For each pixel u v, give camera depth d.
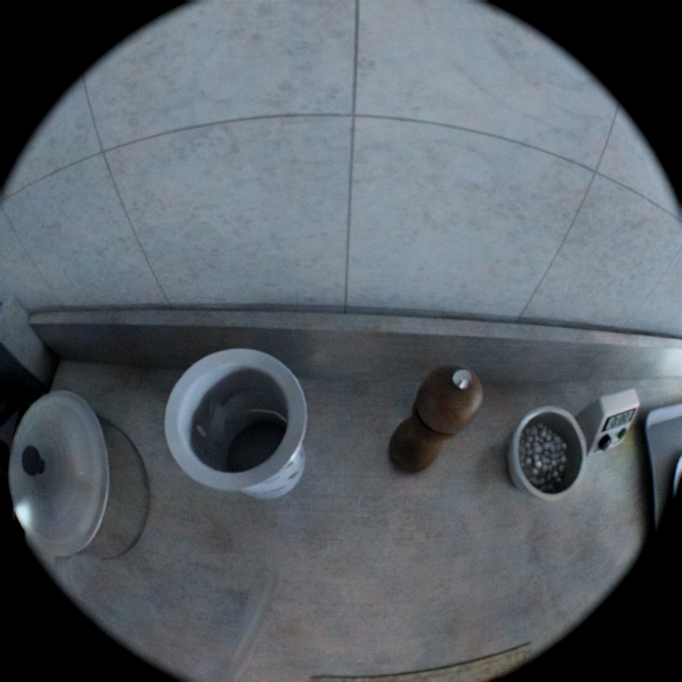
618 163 0.164
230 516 0.311
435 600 0.260
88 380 0.389
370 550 0.296
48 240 0.253
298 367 0.379
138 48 0.118
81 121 0.154
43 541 0.179
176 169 0.213
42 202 0.209
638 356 0.333
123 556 0.267
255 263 0.302
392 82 0.160
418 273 0.305
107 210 0.237
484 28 0.112
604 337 0.318
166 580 0.260
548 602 0.236
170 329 0.325
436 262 0.292
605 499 0.299
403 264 0.297
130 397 0.379
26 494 0.195
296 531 0.306
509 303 0.330
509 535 0.294
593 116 0.140
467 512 0.314
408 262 0.295
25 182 0.182
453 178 0.218
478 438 0.360
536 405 0.380
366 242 0.278
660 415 0.342
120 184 0.216
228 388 0.286
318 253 0.291
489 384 0.398
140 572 0.260
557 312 0.335
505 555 0.281
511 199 0.225
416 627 0.243
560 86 0.131
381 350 0.343
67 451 0.230
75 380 0.387
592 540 0.271
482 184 0.218
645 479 0.301
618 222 0.214
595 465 0.327
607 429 0.305
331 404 0.384
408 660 0.219
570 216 0.225
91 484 0.223
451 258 0.286
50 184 0.195
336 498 0.326
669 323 0.322
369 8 0.114
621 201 0.194
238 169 0.219
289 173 0.223
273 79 0.159
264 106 0.176
